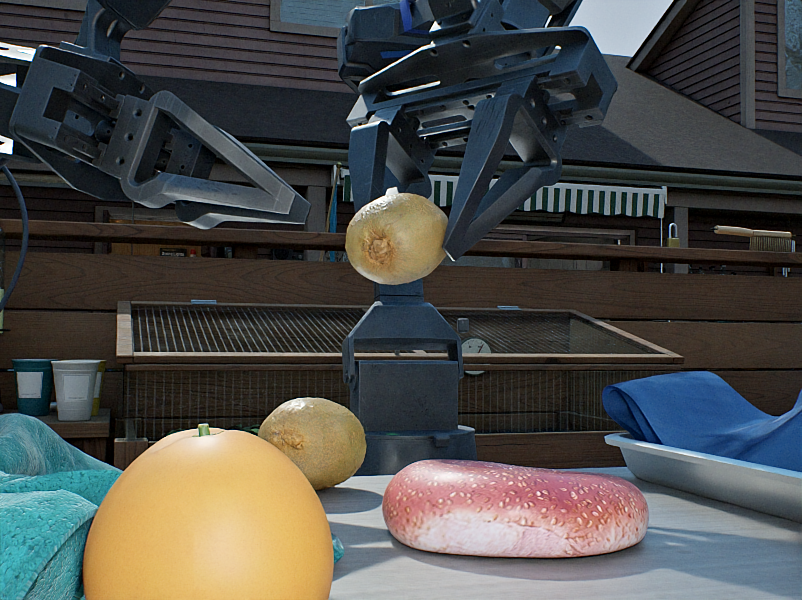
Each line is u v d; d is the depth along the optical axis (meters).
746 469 0.377
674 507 0.402
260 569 0.165
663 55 11.041
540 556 0.298
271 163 6.863
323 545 0.178
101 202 7.984
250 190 0.442
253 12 8.097
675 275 2.744
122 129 0.439
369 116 0.524
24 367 2.001
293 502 0.175
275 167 6.901
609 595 0.262
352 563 0.297
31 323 2.222
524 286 2.601
